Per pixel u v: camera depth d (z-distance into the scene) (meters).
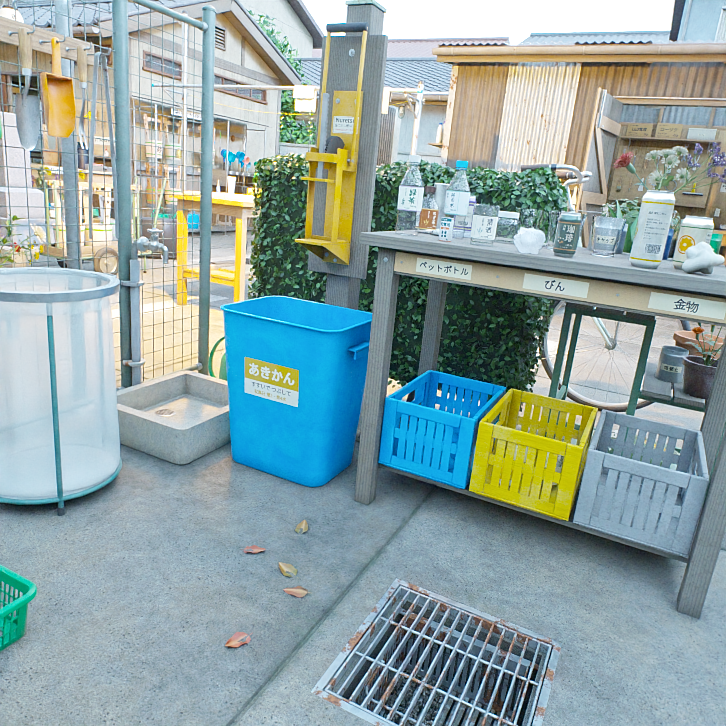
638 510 1.446
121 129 1.975
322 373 1.701
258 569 1.430
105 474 1.720
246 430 1.888
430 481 1.712
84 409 2.236
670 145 7.814
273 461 1.871
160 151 7.829
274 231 2.466
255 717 1.037
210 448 1.995
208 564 1.430
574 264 1.329
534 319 2.113
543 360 2.855
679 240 1.358
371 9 1.786
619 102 5.416
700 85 5.238
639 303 1.322
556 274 1.390
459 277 1.495
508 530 1.706
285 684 1.111
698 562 1.378
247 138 9.785
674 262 1.371
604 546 1.672
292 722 1.034
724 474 1.314
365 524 1.665
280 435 1.828
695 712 1.138
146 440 1.932
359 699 1.193
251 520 1.631
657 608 1.430
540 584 1.477
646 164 7.917
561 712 1.109
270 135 10.310
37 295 1.388
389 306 1.598
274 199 2.458
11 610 1.100
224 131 9.195
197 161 8.880
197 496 1.725
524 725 1.102
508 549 1.613
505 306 2.119
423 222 1.741
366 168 1.874
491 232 1.485
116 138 1.986
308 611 1.306
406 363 2.294
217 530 1.570
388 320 1.610
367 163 1.869
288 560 1.474
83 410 2.226
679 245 1.357
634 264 1.323
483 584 1.456
